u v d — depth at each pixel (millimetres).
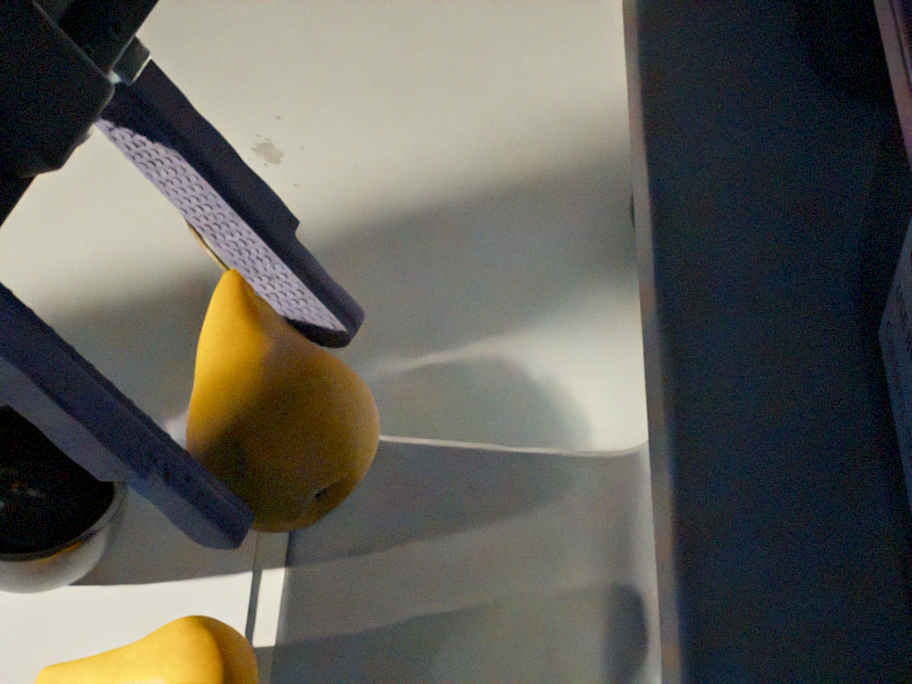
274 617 870
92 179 1070
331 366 564
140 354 978
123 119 532
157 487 532
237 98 1131
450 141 1119
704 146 472
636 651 866
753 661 364
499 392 980
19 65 458
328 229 1057
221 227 560
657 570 401
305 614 872
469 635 871
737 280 439
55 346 499
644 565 896
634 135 495
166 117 531
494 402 975
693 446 401
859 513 392
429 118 1133
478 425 963
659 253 444
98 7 503
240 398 551
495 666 861
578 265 1053
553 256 1056
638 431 969
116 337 985
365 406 566
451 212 1075
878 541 387
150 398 958
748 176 466
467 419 965
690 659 363
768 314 432
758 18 513
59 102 466
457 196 1085
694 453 400
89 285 1010
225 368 565
